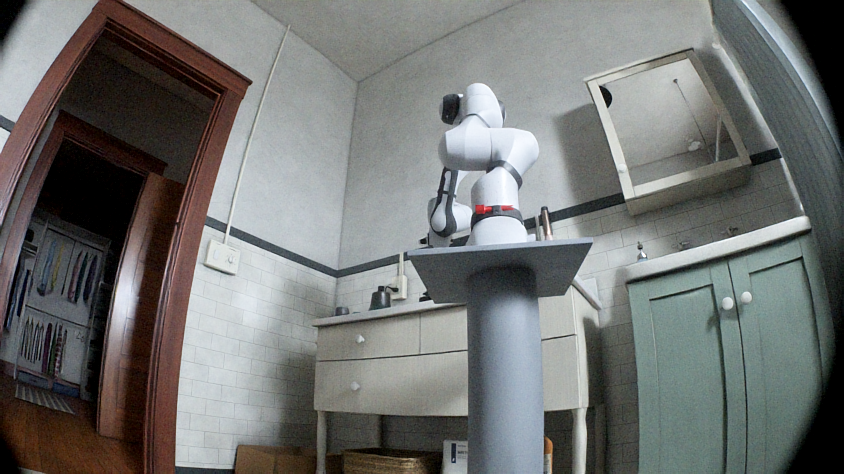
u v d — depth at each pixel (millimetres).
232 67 2034
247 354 1747
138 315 2336
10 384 2271
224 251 1744
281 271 2045
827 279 765
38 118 1048
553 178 1721
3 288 1534
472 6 2327
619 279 1381
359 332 1512
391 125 2573
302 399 1931
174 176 2911
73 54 1186
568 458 1247
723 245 819
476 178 1995
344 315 1557
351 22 2480
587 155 1644
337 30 2544
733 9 902
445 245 1493
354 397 1415
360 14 2417
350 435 1903
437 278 840
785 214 974
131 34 1480
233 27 2077
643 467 776
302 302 2111
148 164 2698
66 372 3617
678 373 822
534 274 802
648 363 881
